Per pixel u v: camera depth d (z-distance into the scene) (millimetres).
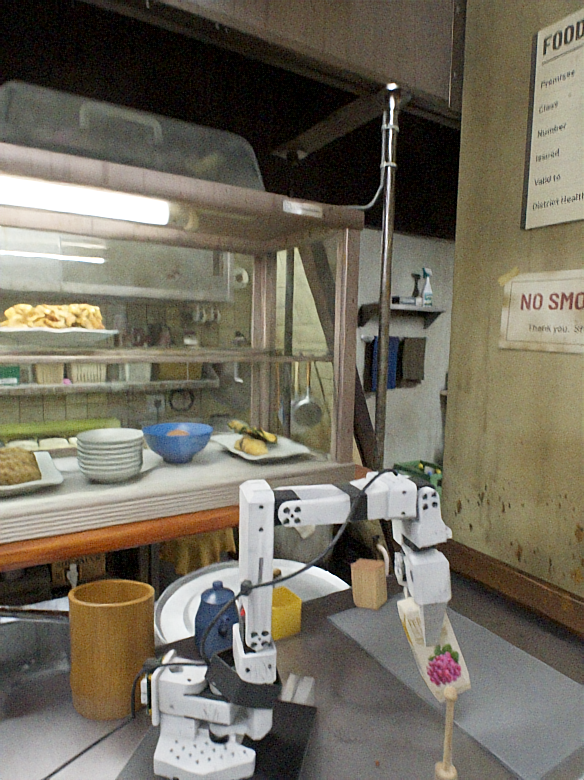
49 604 1080
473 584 887
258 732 458
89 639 541
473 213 871
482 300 862
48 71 1260
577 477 731
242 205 699
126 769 448
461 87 884
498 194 827
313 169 1698
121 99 1359
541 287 766
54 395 2399
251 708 458
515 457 818
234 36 673
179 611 1145
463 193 887
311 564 396
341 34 743
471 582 894
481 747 527
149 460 864
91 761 498
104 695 545
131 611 550
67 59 1281
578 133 708
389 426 3565
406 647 693
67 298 2384
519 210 795
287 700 550
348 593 847
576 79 707
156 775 443
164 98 1419
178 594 1221
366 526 2907
